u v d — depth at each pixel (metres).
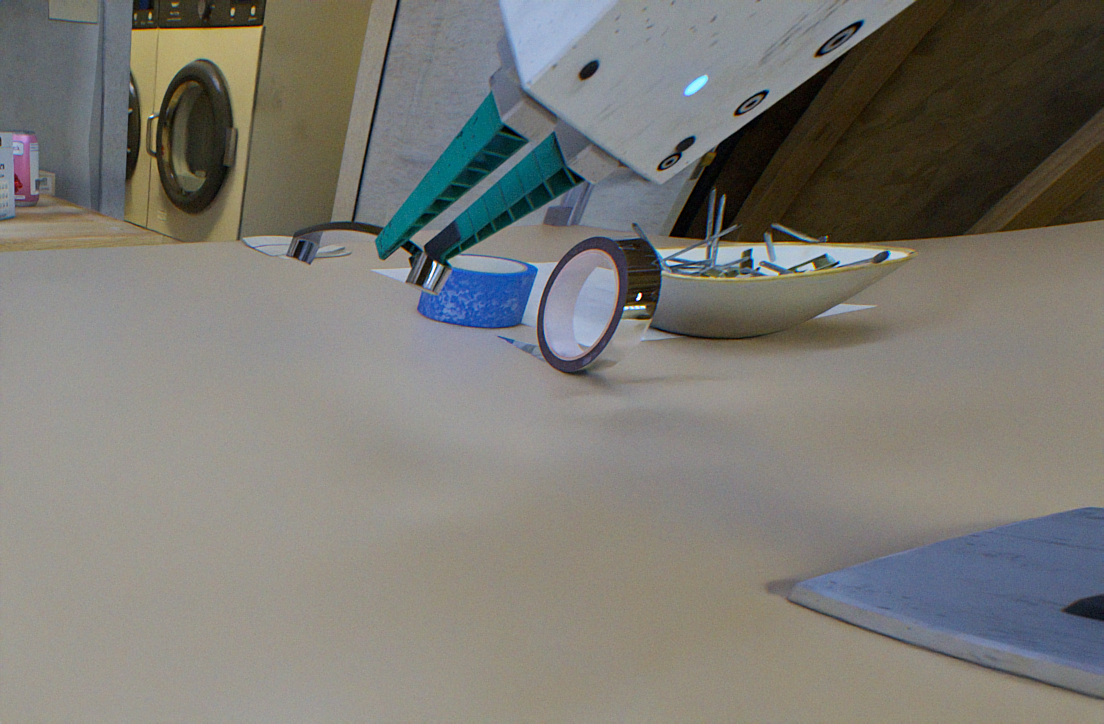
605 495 0.452
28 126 1.724
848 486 0.471
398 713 0.286
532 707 0.292
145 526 0.396
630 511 0.436
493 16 1.831
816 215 2.340
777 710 0.299
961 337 0.713
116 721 0.274
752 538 0.414
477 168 0.396
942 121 2.203
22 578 0.349
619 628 0.339
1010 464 0.492
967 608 0.345
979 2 2.182
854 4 0.351
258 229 3.066
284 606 0.341
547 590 0.362
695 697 0.302
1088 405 0.563
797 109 2.354
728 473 0.485
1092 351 0.651
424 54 1.972
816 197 2.337
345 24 2.818
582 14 0.326
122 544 0.380
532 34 0.341
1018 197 2.044
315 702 0.288
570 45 0.329
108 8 1.671
